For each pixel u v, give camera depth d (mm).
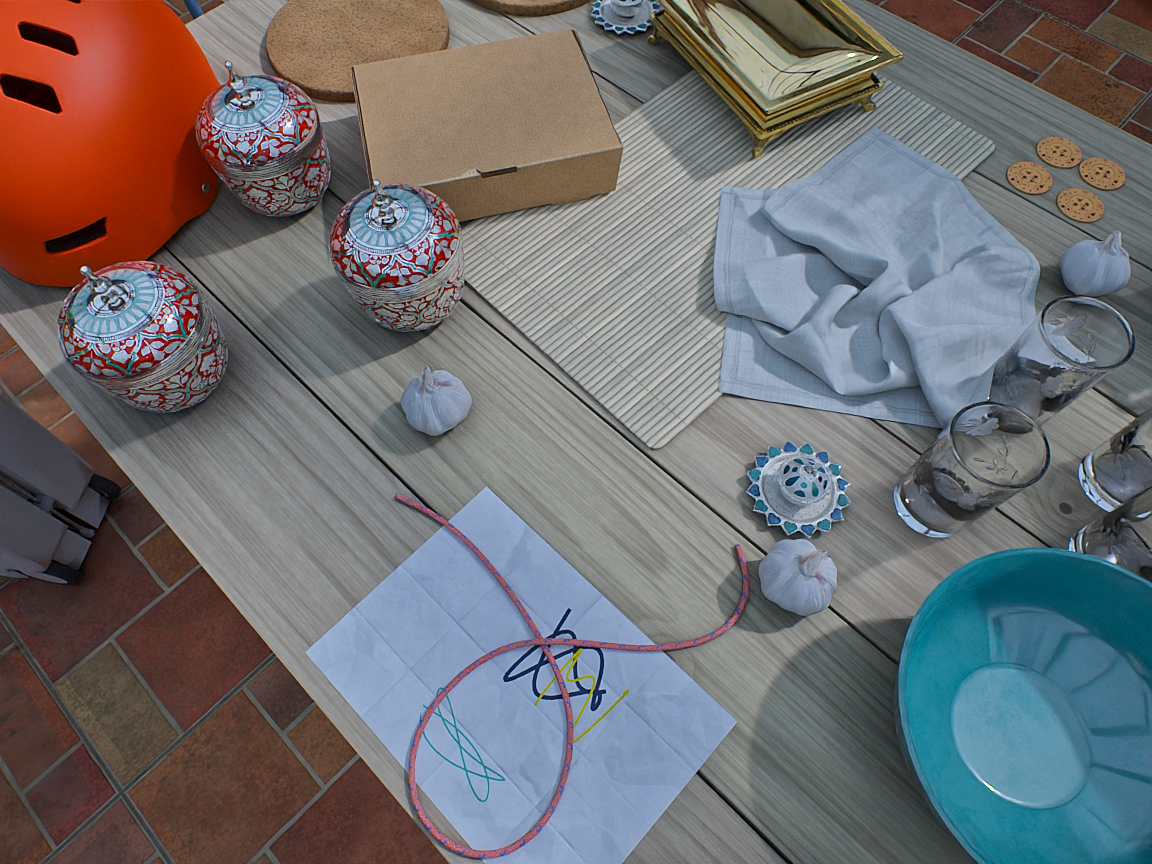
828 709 479
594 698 484
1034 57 1878
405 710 482
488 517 541
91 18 566
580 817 453
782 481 524
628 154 697
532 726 477
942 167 681
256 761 1171
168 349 513
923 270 622
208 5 2018
